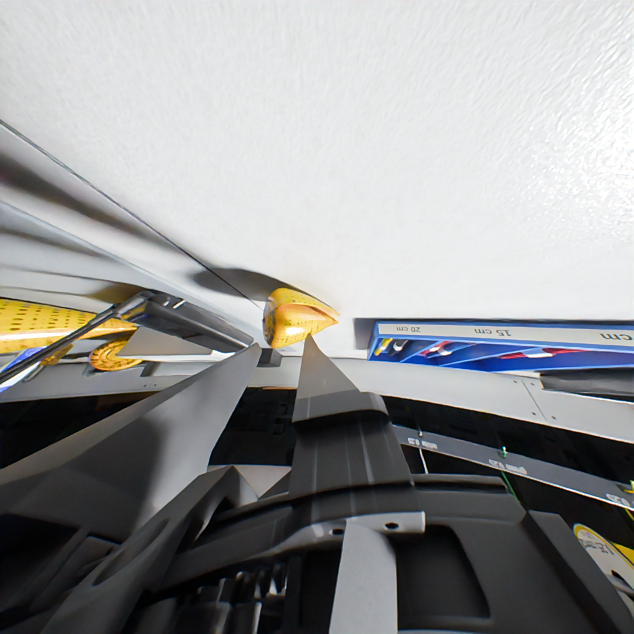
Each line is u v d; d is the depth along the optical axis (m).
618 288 0.142
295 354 0.560
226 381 0.098
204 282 0.160
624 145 0.073
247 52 0.055
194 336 0.208
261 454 4.616
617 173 0.080
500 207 0.087
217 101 0.063
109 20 0.057
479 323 0.202
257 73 0.058
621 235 0.104
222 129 0.068
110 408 3.708
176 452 0.078
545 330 0.192
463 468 4.137
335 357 0.581
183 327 0.193
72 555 0.058
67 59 0.064
